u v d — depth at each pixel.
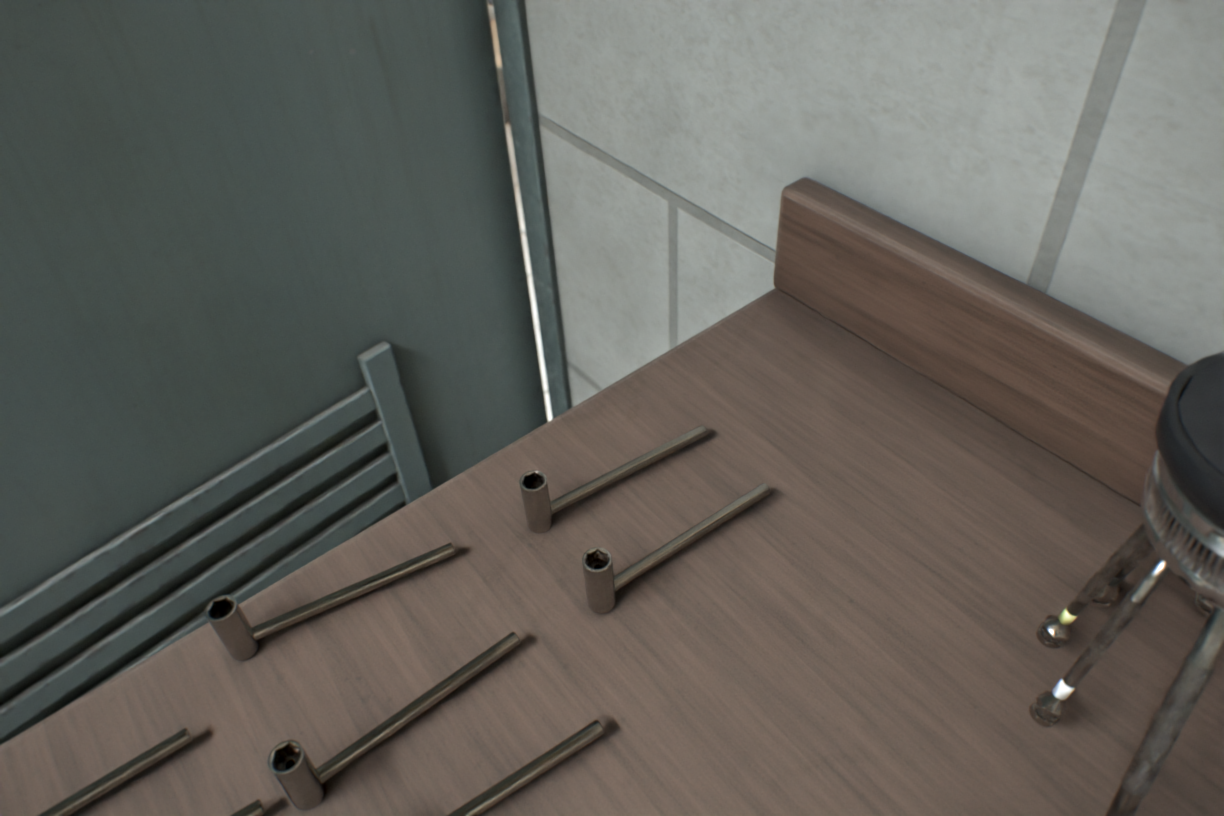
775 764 0.307
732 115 0.481
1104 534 0.364
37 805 0.315
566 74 0.586
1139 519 0.368
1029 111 0.350
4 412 0.515
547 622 0.351
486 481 0.404
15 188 0.466
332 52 0.550
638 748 0.314
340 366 0.669
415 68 0.595
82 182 0.487
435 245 0.677
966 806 0.294
